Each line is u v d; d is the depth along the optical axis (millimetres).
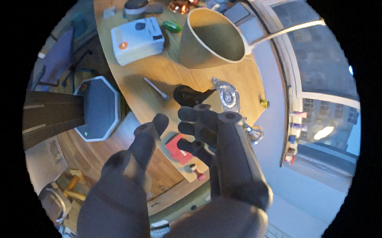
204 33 180
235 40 159
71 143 507
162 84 244
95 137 512
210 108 75
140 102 229
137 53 164
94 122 494
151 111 246
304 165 432
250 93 411
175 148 277
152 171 1036
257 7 152
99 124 518
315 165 310
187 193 989
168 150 288
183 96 249
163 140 276
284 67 283
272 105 508
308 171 358
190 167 323
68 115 243
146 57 206
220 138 52
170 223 764
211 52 122
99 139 532
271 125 596
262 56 363
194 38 109
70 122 265
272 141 653
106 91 501
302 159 472
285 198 659
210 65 176
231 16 212
